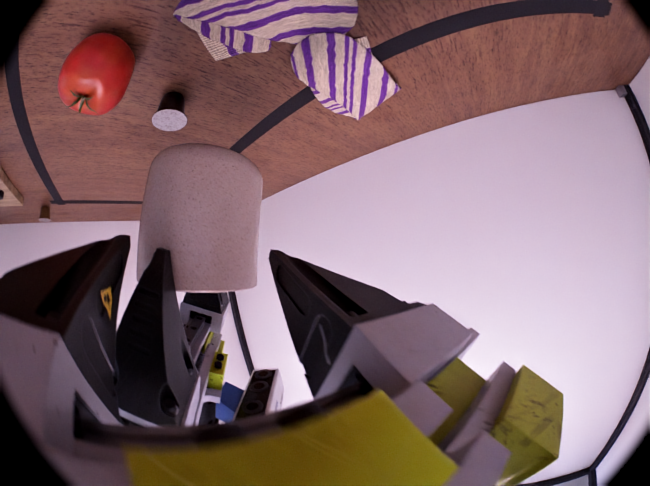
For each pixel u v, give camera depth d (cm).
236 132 25.0
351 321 5.5
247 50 12.2
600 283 16.8
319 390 5.9
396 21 12.2
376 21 12.2
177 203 8.8
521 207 25.8
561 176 21.3
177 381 6.0
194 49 11.1
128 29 6.1
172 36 8.9
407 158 36.2
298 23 11.5
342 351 5.3
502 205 27.6
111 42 5.3
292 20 11.1
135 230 47.1
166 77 12.5
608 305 15.2
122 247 5.2
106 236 39.1
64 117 8.3
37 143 7.2
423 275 35.2
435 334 5.6
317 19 11.4
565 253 21.4
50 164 11.5
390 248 38.6
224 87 16.7
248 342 67.8
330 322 5.9
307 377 6.5
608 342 13.7
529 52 12.6
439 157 33.0
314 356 6.5
